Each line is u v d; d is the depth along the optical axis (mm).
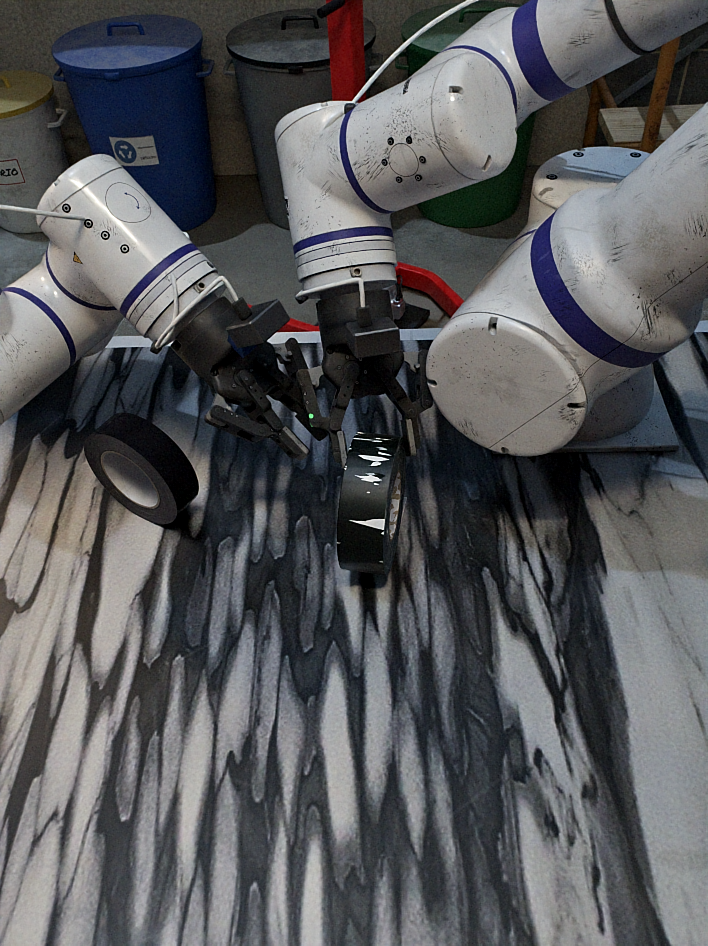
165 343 795
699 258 608
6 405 795
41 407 1099
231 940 644
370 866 677
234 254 2909
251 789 726
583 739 744
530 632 823
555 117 3119
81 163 762
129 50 2608
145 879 679
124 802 724
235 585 881
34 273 848
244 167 3295
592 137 3075
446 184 710
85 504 973
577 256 656
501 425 782
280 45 2581
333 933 644
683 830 686
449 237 2920
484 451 1003
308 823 703
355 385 819
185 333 794
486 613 841
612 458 985
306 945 640
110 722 777
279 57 2537
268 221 3057
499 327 708
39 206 770
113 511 963
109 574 899
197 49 2674
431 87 667
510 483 965
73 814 719
